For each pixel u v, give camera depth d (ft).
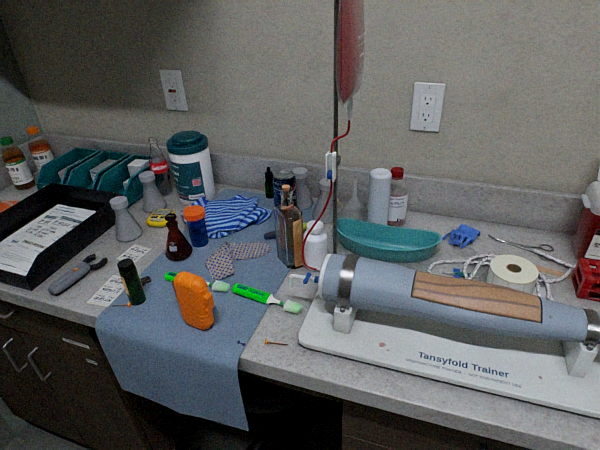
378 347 2.398
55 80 4.338
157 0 3.501
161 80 3.895
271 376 2.459
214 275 3.027
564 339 2.108
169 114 4.095
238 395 2.566
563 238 3.296
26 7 3.965
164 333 2.615
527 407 2.117
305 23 3.213
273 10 3.238
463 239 3.272
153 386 2.876
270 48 3.410
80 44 3.993
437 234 3.135
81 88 4.281
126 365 2.859
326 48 3.264
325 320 2.586
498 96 3.041
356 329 2.516
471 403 2.152
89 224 3.431
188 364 2.571
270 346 2.517
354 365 2.380
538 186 3.294
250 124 3.857
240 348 2.498
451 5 2.830
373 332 2.492
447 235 3.354
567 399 2.071
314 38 3.253
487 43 2.881
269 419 4.532
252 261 3.187
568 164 3.129
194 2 3.407
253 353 2.478
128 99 4.160
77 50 4.042
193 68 3.738
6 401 4.769
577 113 2.925
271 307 2.789
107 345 2.799
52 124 4.700
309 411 4.816
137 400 3.806
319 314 2.630
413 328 2.505
